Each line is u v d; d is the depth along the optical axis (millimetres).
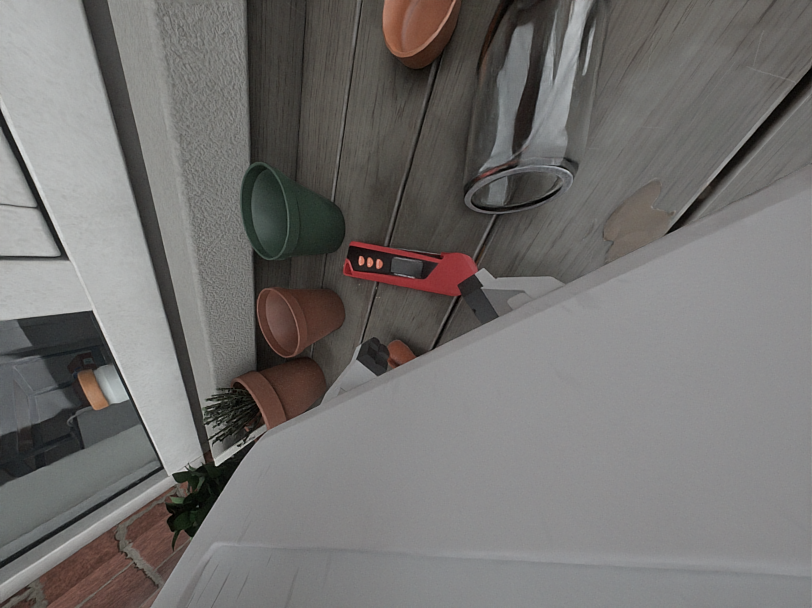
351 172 219
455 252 181
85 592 312
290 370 310
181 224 189
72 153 172
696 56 98
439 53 144
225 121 176
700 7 95
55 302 199
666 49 102
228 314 255
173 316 324
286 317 271
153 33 132
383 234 217
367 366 108
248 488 66
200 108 162
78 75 160
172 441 365
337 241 239
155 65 139
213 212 198
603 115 118
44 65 149
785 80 88
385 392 53
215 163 183
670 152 109
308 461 54
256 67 189
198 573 54
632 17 105
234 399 280
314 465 51
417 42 154
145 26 133
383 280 211
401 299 225
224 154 185
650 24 102
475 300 78
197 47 148
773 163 94
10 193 161
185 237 192
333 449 51
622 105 113
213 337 253
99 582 324
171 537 410
